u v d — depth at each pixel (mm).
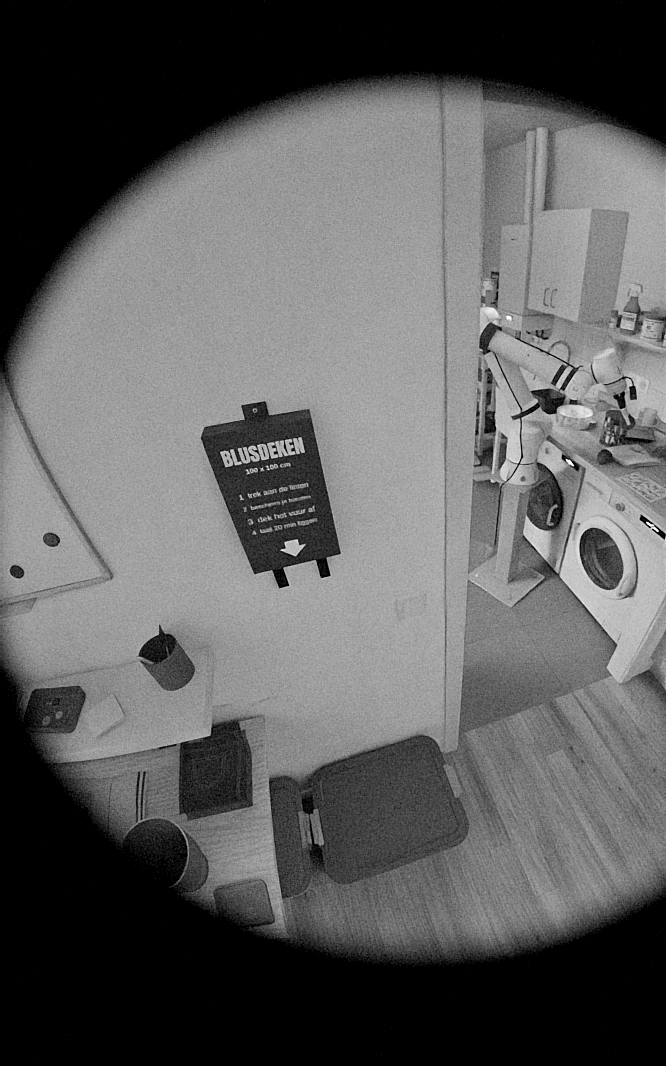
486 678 1979
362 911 1207
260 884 759
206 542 742
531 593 2428
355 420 699
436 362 685
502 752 1678
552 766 1614
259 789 942
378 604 998
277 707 1120
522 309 2741
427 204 536
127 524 668
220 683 985
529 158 2343
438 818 1231
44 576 654
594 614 2228
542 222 2285
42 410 517
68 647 770
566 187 2321
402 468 788
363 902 1233
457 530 921
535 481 2013
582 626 2211
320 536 765
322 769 1370
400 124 462
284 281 541
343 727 1300
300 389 638
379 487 796
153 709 757
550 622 2245
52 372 495
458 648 1214
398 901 1237
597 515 2031
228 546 763
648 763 1584
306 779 1459
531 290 2595
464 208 545
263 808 905
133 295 484
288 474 670
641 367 2195
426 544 930
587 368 1743
